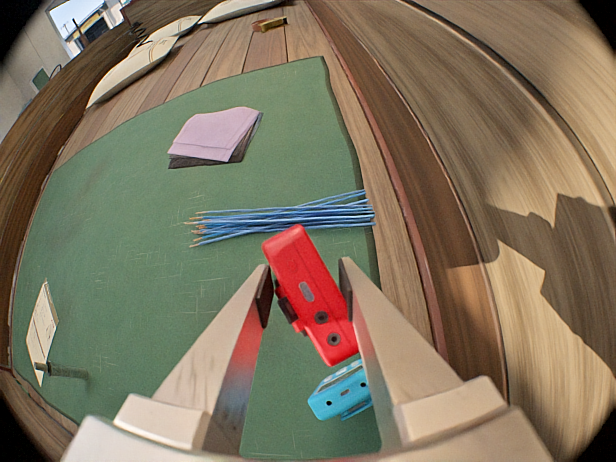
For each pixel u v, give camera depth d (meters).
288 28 0.829
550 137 0.074
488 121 0.126
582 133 0.051
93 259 0.421
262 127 0.498
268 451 0.232
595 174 0.054
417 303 0.301
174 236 0.406
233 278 0.354
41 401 0.244
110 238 0.437
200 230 0.396
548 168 0.082
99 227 0.461
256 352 0.085
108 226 0.455
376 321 0.071
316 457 0.223
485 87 0.115
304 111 0.503
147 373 0.297
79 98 0.898
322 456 0.222
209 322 0.328
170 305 0.348
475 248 0.180
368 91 0.423
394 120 0.326
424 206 0.286
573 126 0.056
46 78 2.711
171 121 0.595
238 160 0.458
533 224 0.103
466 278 0.198
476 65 0.114
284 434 0.244
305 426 0.247
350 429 0.237
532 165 0.095
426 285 0.305
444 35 0.133
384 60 0.287
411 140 0.282
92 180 0.567
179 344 0.317
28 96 2.635
